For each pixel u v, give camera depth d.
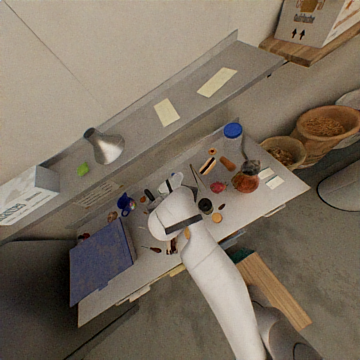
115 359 1.467
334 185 1.271
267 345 0.454
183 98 0.563
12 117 0.493
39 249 0.968
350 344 1.089
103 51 0.462
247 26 0.599
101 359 1.505
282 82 0.942
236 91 0.492
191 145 1.016
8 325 0.729
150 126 0.556
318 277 1.250
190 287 1.491
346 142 1.381
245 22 0.585
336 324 1.138
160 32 0.488
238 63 0.543
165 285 1.571
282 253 1.373
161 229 0.252
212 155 1.032
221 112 0.897
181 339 1.360
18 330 0.746
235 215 0.820
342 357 1.078
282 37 0.624
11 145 0.551
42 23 0.387
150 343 1.422
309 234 1.372
